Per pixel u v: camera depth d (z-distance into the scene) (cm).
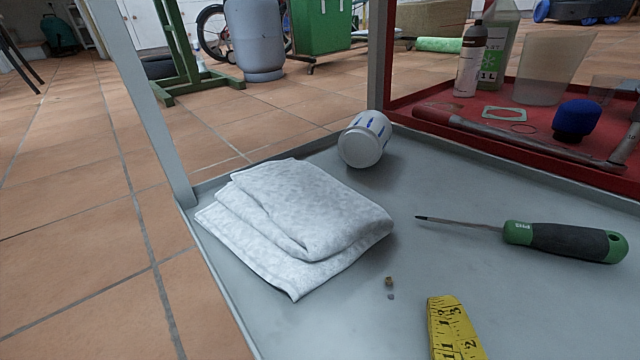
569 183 38.5
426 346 24.0
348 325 26.1
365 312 27.0
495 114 65.3
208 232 38.5
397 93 126.1
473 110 68.4
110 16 29.4
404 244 33.9
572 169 42.1
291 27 168.3
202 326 40.4
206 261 31.3
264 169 45.5
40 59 366.5
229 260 33.9
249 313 27.9
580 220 35.0
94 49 431.8
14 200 73.9
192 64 149.8
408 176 46.3
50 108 151.1
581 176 41.6
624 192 38.4
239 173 44.9
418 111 64.9
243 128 104.7
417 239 34.4
